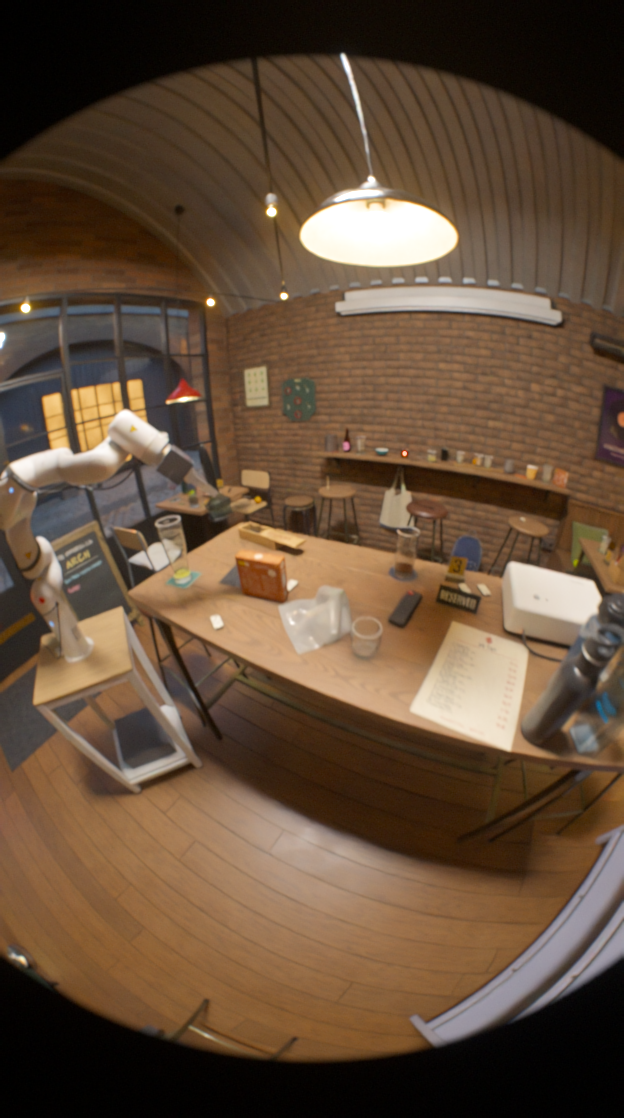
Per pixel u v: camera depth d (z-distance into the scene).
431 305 1.724
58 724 0.688
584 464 1.760
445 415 2.211
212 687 1.668
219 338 2.670
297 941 0.485
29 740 1.105
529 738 0.388
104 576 1.869
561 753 0.351
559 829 0.674
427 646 0.638
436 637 0.660
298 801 1.080
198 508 2.254
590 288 0.961
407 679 0.564
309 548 1.069
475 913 0.483
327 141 0.572
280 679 0.604
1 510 0.474
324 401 2.659
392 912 0.581
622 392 1.284
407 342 2.043
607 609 0.347
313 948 0.454
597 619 0.372
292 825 0.976
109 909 0.444
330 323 2.233
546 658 0.550
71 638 0.776
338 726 1.152
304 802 1.076
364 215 0.348
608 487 1.705
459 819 0.912
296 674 0.591
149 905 0.535
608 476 1.669
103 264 1.257
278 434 3.071
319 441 2.897
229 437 3.287
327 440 2.640
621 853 0.335
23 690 1.418
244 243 1.665
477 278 1.444
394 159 0.658
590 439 1.643
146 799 1.011
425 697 0.520
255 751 1.312
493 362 1.795
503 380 1.831
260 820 0.993
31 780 0.890
